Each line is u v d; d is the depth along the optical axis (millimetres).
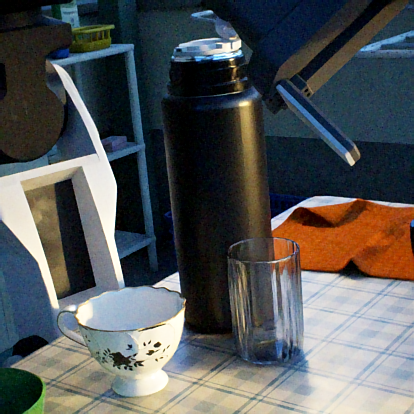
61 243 1071
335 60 547
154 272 3141
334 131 505
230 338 837
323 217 1126
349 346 798
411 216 1112
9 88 1007
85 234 1087
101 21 3152
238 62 795
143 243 3074
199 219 814
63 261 1072
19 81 1012
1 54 987
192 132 790
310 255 1029
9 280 1071
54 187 1066
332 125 506
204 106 780
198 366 788
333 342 809
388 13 548
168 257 3279
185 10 3107
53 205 1065
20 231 988
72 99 1082
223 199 804
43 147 1062
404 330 820
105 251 1059
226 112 783
